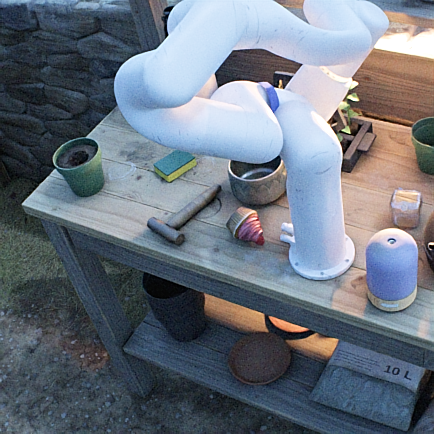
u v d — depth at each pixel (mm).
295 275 1335
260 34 1068
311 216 1220
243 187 1440
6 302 2629
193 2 971
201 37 950
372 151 1538
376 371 1700
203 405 2163
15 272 2735
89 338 2433
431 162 1418
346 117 1574
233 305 2051
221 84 2088
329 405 1706
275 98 1185
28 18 2304
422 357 1281
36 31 2368
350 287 1289
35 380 2344
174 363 1945
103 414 2202
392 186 1450
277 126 1101
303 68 1282
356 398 1691
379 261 1152
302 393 1801
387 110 1647
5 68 2602
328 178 1160
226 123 1053
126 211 1552
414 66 1516
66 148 1613
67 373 2342
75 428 2180
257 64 1767
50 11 2229
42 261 2750
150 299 1855
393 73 1561
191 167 1610
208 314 2045
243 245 1415
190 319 1893
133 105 1036
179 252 1435
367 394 1680
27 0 2270
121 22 2114
